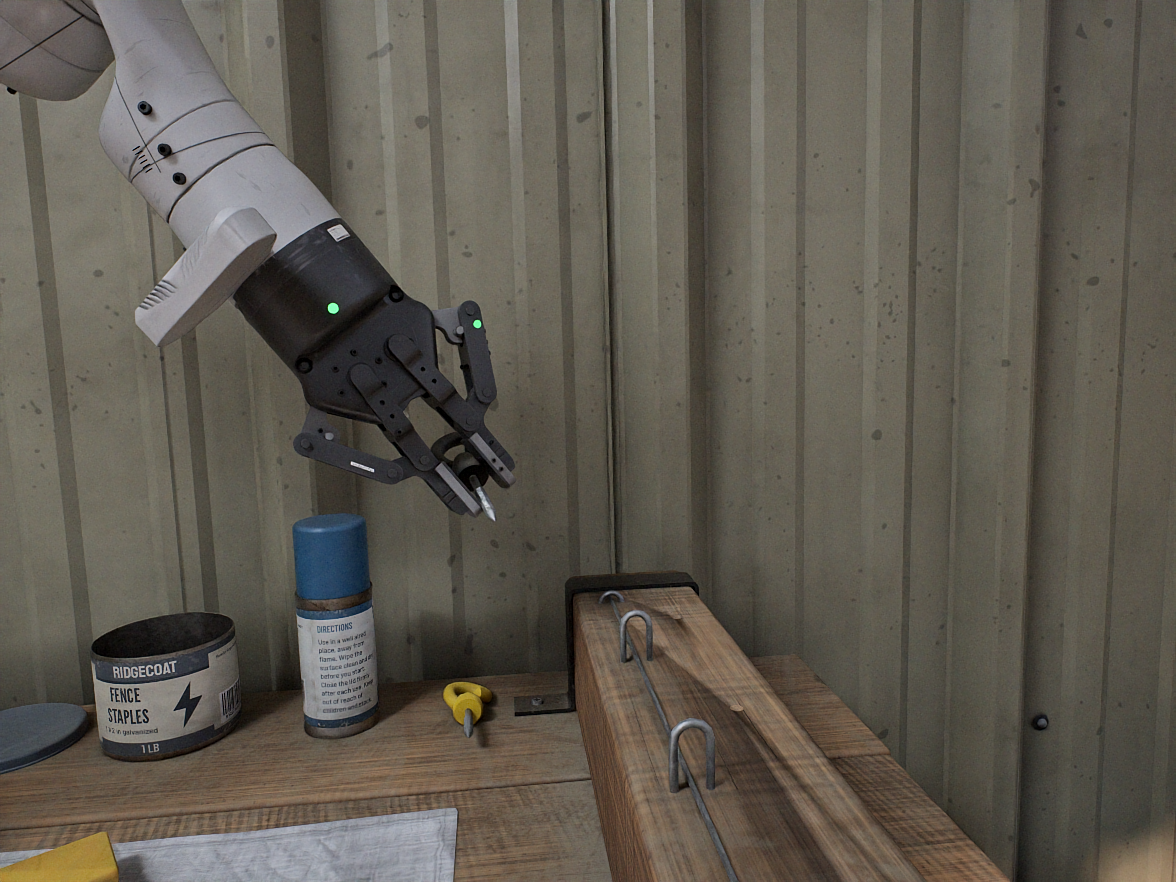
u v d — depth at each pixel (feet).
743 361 2.224
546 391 2.156
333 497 2.085
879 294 2.229
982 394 2.250
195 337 2.053
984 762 2.351
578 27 2.074
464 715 1.817
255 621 2.153
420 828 1.432
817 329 2.237
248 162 1.269
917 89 2.185
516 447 2.180
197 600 2.115
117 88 1.216
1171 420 2.389
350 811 1.497
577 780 1.598
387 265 2.088
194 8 1.967
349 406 1.379
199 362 2.062
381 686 2.055
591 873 1.301
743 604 2.306
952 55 2.190
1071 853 2.505
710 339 2.207
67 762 1.710
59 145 1.967
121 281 2.019
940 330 2.277
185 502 2.083
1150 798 2.531
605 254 2.135
